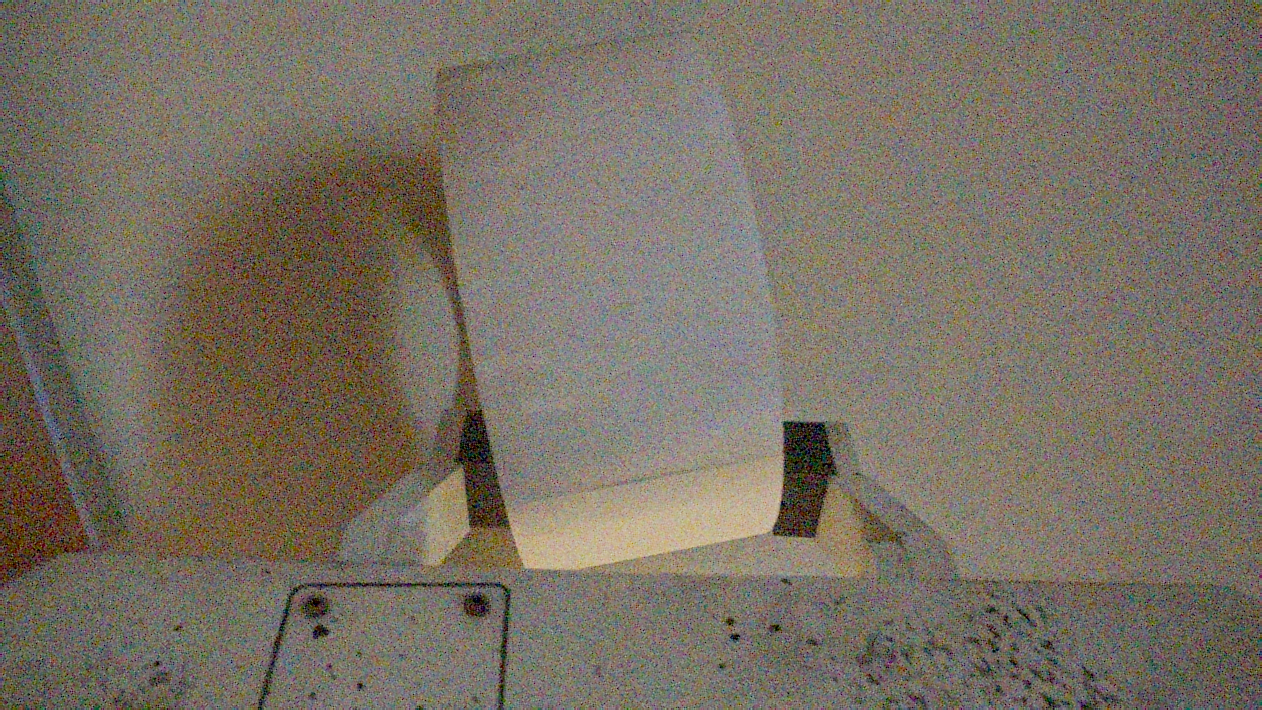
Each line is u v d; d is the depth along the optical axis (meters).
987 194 0.254
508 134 0.150
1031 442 0.264
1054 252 0.258
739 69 0.245
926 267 0.255
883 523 0.158
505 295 0.142
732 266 0.144
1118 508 0.269
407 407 0.248
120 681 0.120
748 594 0.135
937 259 0.255
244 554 0.250
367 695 0.120
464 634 0.128
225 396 0.244
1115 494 0.268
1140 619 0.133
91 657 0.122
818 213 0.251
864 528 0.163
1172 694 0.124
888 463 0.261
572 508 0.155
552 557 0.167
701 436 0.150
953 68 0.249
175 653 0.123
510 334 0.142
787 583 0.138
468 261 0.142
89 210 0.236
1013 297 0.258
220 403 0.244
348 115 0.238
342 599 0.131
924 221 0.254
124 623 0.127
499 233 0.143
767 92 0.246
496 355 0.142
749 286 0.144
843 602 0.134
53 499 0.226
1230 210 0.260
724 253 0.144
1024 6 0.249
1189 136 0.257
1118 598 0.137
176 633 0.126
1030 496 0.266
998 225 0.256
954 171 0.253
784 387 0.256
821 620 0.132
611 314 0.143
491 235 0.143
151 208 0.237
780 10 0.244
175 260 0.239
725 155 0.147
